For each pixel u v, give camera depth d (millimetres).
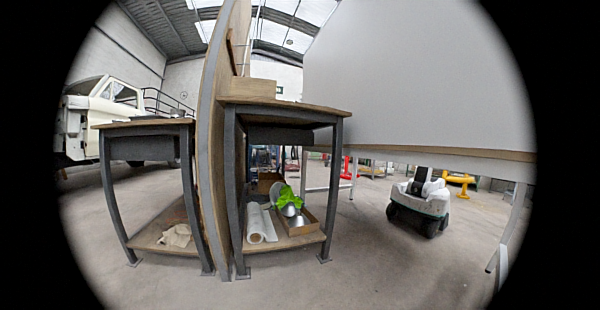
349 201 1595
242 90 446
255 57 5979
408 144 346
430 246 600
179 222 645
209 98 386
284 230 703
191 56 4728
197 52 4830
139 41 2219
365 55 477
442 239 620
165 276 370
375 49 416
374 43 413
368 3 366
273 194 1085
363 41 468
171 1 1754
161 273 374
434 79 234
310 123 856
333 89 765
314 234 671
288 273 573
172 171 2596
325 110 531
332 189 626
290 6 3245
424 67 253
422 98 283
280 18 3872
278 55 6199
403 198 923
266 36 5014
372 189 2069
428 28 194
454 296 210
